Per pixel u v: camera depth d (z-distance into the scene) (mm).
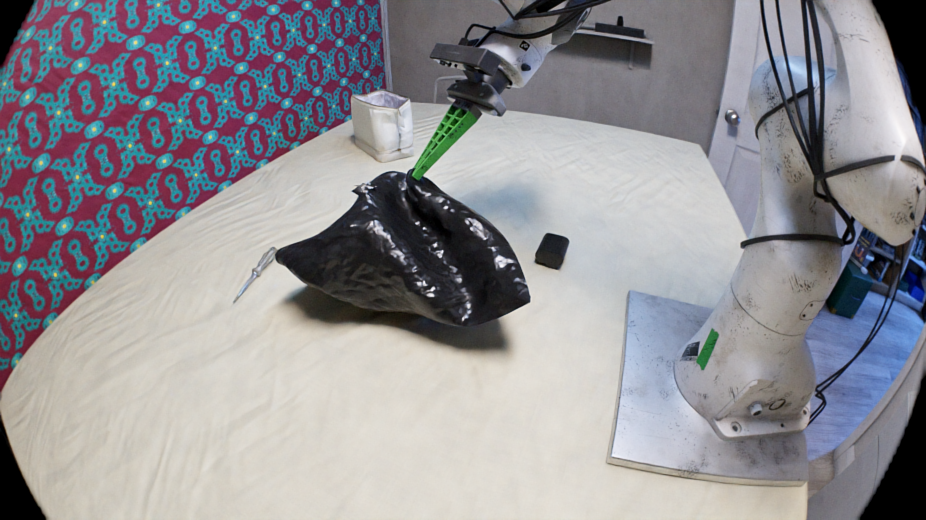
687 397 372
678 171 957
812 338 1361
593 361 456
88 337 462
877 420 598
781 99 230
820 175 190
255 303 555
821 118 176
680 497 293
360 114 994
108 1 426
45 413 309
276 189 894
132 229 671
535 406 408
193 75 724
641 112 2107
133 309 531
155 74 624
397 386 437
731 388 317
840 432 889
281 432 377
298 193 868
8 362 329
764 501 257
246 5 789
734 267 598
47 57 334
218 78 797
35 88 334
